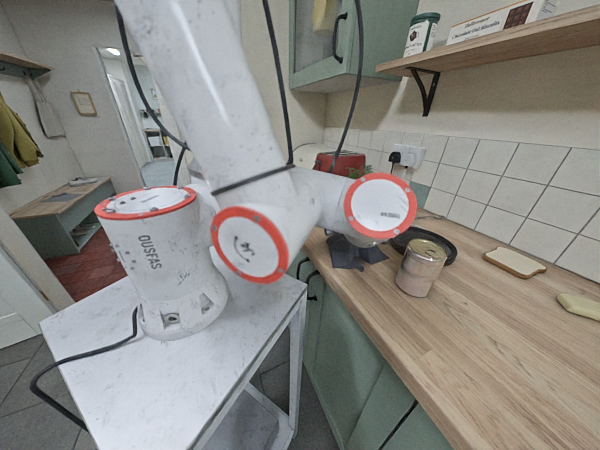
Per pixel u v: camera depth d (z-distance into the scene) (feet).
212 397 0.788
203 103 0.440
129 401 0.767
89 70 7.804
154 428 0.702
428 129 2.578
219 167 0.490
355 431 1.921
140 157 16.322
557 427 0.797
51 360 3.527
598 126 1.440
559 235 1.695
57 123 7.826
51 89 7.607
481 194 2.161
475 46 1.525
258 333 1.031
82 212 6.775
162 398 0.779
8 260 3.289
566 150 1.584
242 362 0.906
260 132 0.502
